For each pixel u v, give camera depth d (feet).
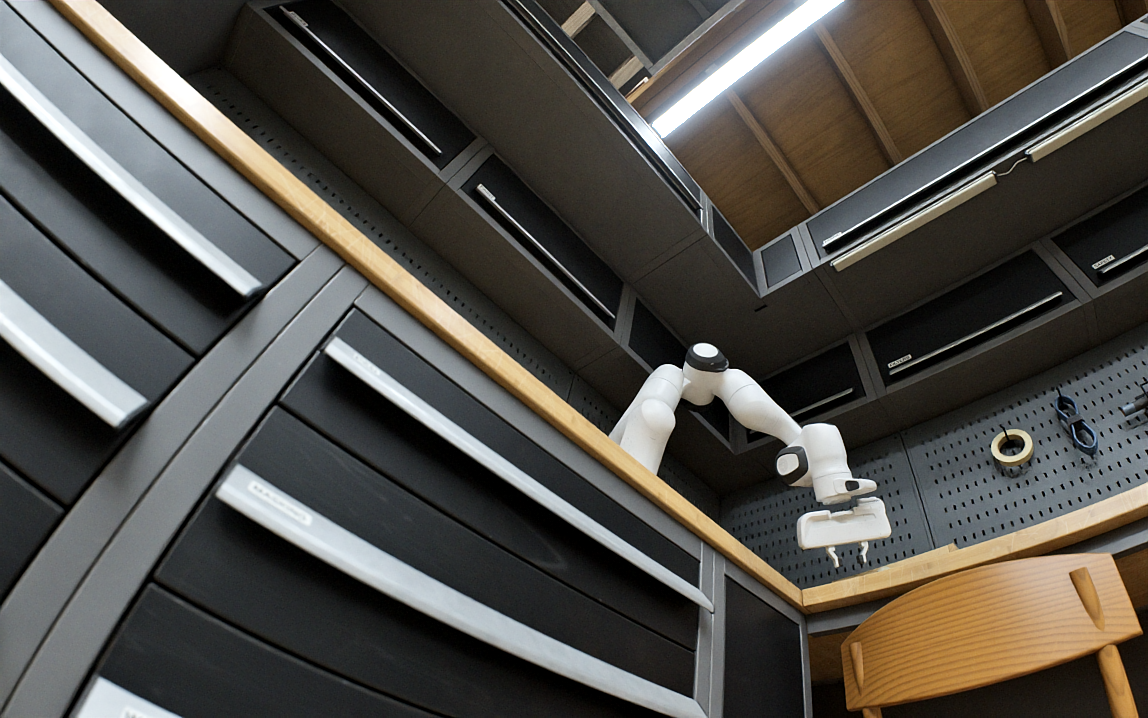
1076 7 4.468
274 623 1.014
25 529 0.714
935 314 4.760
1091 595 1.445
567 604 1.671
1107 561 1.499
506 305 4.745
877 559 4.507
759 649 2.402
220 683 0.871
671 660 1.907
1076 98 3.405
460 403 1.735
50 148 0.989
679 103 5.951
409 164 3.887
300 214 1.527
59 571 0.732
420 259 4.263
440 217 4.196
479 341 1.878
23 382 0.805
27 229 0.898
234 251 1.332
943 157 4.536
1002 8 4.809
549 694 1.448
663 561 2.162
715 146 6.940
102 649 0.777
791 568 4.882
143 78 1.244
